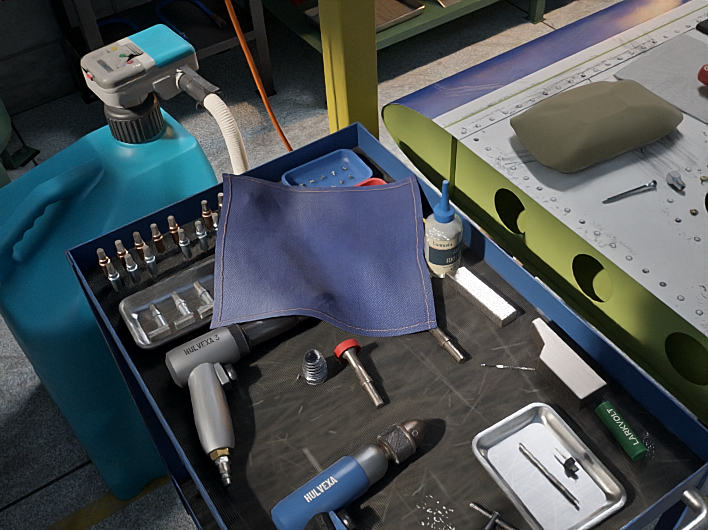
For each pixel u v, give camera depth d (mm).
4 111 2175
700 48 1173
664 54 1164
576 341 889
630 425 816
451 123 1086
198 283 965
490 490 775
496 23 2848
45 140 2506
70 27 2489
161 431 1322
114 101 1259
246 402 860
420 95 1165
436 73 2648
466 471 790
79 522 1605
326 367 868
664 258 892
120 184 1322
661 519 908
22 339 1312
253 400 862
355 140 1151
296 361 895
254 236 998
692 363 935
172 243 1038
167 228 1050
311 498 735
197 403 826
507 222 1115
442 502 769
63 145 2483
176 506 1618
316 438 825
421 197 1060
